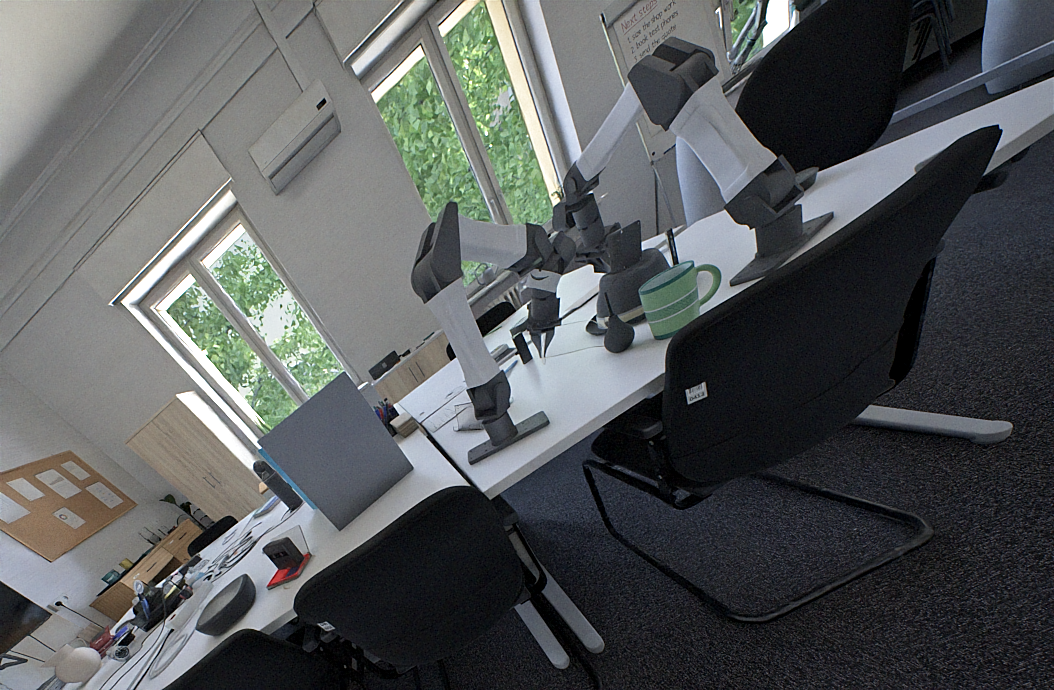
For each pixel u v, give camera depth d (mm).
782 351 545
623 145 3120
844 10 1038
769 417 632
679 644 919
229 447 3619
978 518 757
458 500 597
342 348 3647
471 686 1197
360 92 2798
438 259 600
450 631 785
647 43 2462
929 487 848
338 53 2632
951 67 2658
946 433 889
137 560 3166
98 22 2177
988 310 1085
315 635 838
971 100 2107
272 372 3877
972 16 2741
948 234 1419
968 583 697
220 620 882
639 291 687
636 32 2443
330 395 838
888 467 932
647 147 2656
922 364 1084
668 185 3289
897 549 777
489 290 3521
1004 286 1112
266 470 1492
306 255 3252
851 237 450
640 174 3229
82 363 3468
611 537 1308
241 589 913
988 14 1886
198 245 3318
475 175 3292
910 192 440
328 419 852
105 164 2817
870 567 784
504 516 725
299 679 841
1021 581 659
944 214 470
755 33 2667
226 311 3568
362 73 2886
